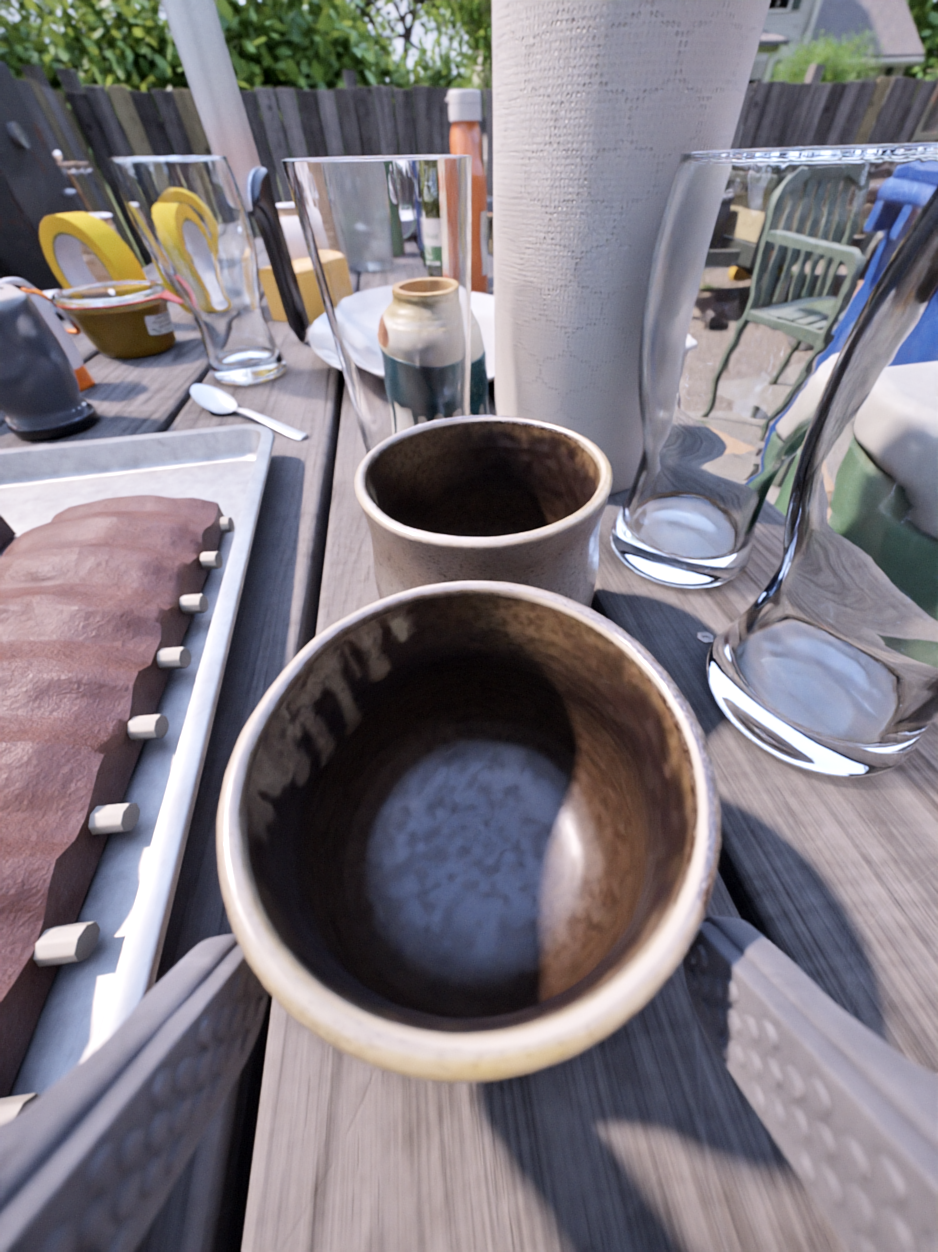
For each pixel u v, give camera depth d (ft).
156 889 0.395
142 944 0.368
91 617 0.585
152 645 0.603
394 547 0.446
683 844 0.239
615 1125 0.344
